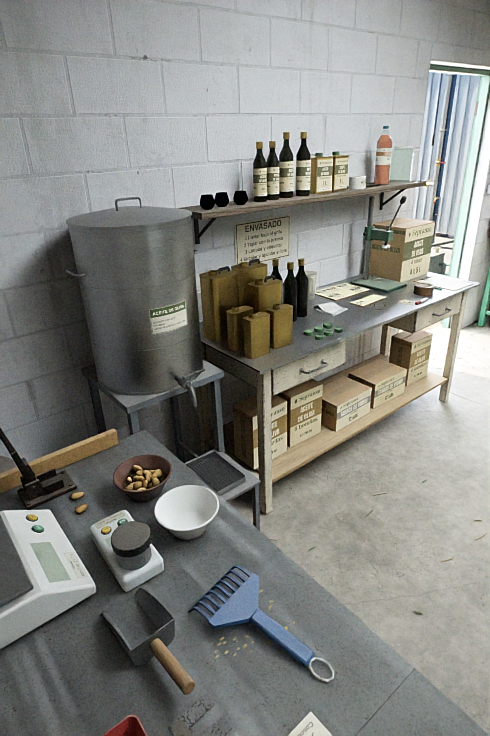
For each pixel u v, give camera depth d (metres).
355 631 0.886
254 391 2.924
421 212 8.378
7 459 1.806
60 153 1.800
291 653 0.838
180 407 2.589
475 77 7.081
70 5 1.665
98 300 1.719
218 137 2.198
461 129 7.436
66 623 0.920
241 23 2.086
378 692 0.788
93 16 1.720
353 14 2.458
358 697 0.782
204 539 1.102
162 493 1.250
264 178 2.222
